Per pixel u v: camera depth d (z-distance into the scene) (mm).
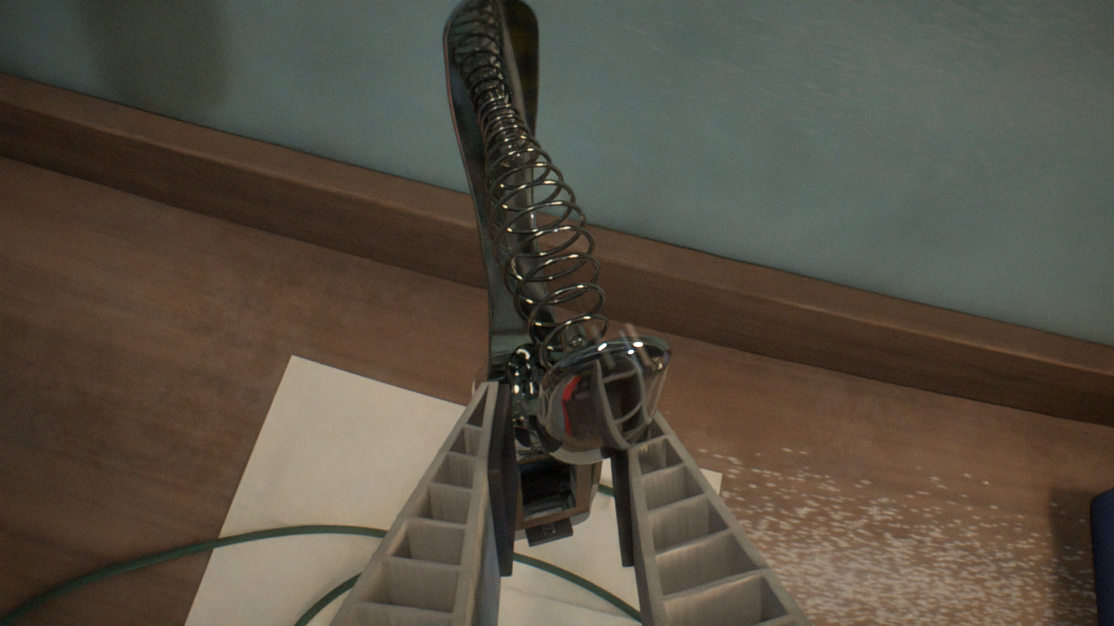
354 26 291
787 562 350
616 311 386
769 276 362
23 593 288
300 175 348
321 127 340
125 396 335
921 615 346
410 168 352
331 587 313
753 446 374
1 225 361
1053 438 400
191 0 293
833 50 266
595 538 341
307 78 317
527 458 198
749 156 312
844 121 290
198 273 369
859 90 277
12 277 350
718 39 270
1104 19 238
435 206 352
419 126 329
